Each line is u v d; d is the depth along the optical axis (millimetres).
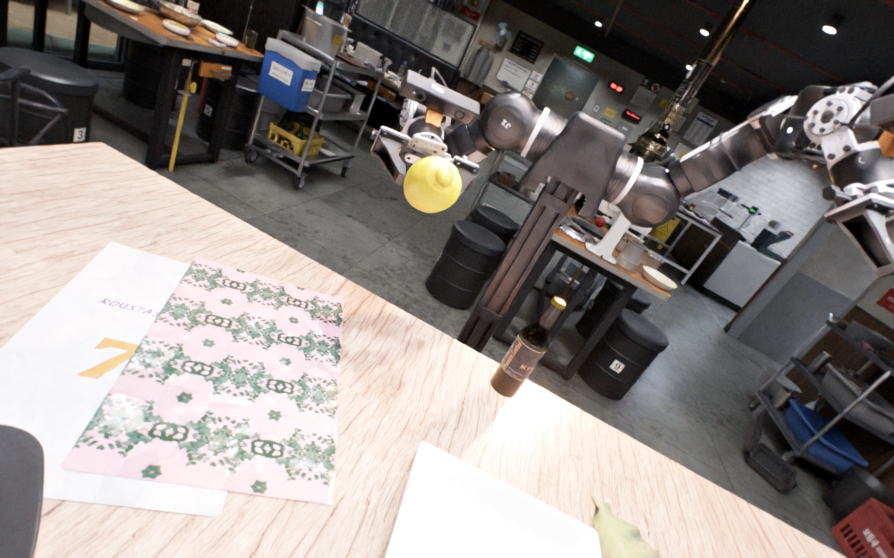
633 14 6617
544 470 703
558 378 2623
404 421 656
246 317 685
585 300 3734
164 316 614
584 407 2484
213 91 3056
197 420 510
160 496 429
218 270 750
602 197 861
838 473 2903
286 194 3054
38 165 772
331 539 469
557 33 8816
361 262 2726
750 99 7899
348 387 662
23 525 343
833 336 3815
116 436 456
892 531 2277
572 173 850
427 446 592
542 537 580
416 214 3898
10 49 1914
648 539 679
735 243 6296
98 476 420
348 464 553
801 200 8790
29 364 478
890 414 2723
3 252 587
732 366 4326
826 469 2915
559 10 8683
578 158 839
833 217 500
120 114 2936
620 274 2311
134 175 882
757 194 8930
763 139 755
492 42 9130
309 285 836
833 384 3058
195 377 556
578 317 3582
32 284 566
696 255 7244
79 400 471
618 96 8929
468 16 9073
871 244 488
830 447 2870
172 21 2285
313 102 2987
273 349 656
